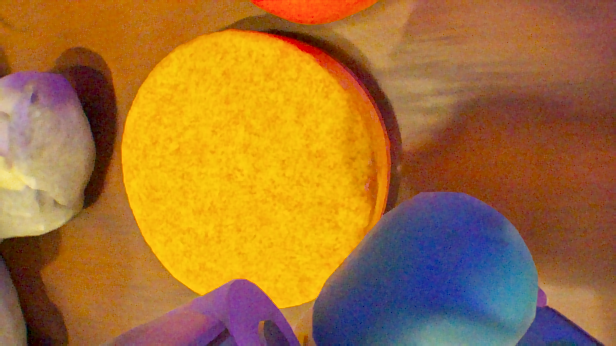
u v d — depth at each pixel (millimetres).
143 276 192
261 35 129
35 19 186
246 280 54
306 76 125
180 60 138
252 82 131
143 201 153
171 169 147
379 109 147
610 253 132
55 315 219
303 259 136
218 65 134
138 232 188
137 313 198
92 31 176
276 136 132
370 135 126
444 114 141
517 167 137
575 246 135
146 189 152
